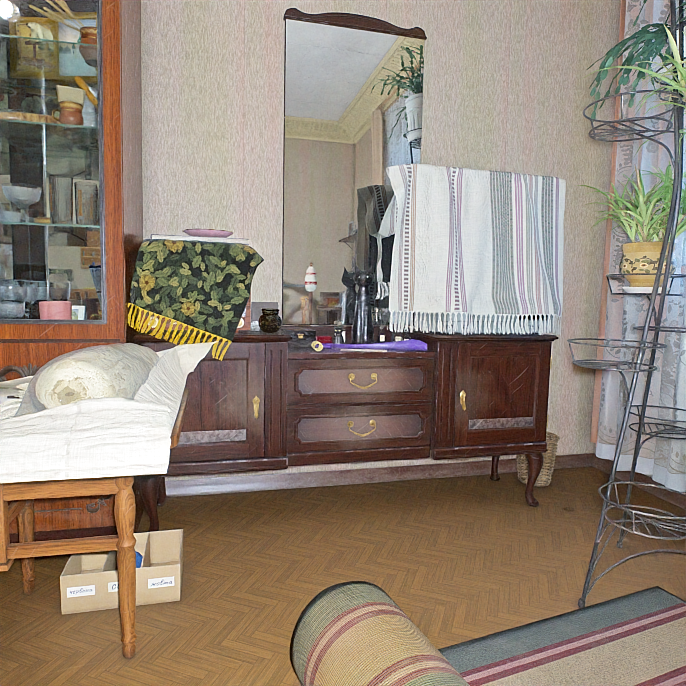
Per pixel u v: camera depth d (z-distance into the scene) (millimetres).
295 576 1383
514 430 1814
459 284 1731
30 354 1364
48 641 1099
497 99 2083
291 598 1282
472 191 1770
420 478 2141
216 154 1843
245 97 1848
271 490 1985
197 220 1850
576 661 1059
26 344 1359
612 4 2168
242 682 998
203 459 1561
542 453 2045
